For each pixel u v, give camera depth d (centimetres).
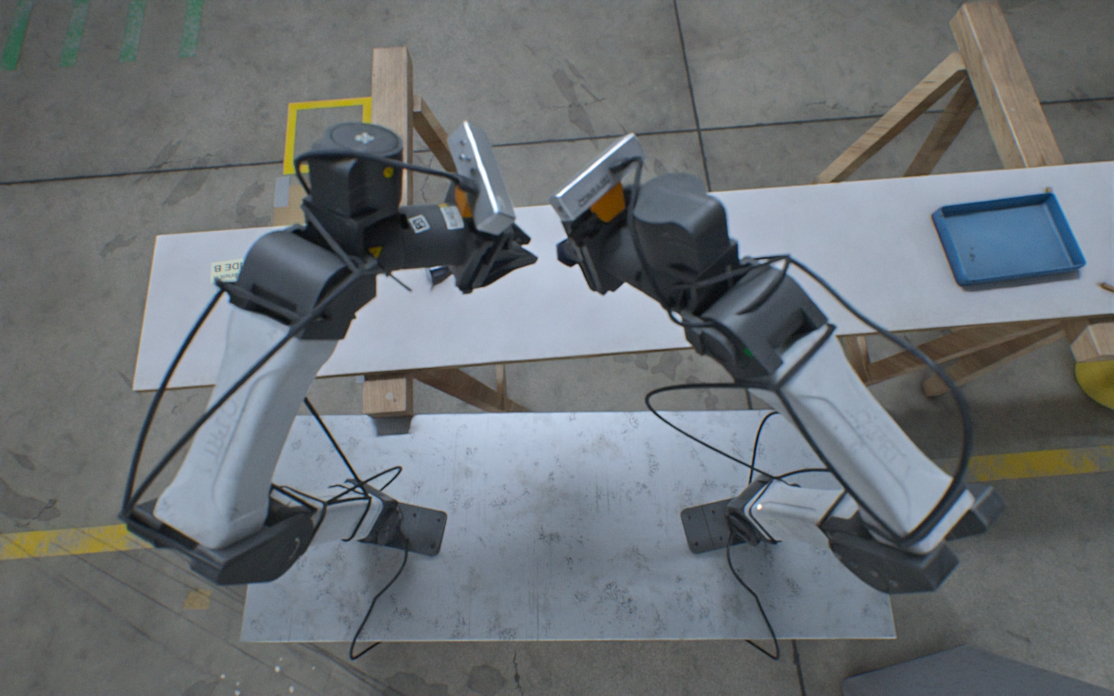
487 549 84.7
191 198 182.0
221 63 198.7
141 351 87.5
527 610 82.0
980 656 128.7
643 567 83.5
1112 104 186.1
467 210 45.2
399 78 105.2
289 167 184.8
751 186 179.3
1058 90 188.2
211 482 40.4
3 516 152.5
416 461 88.9
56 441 158.5
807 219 92.3
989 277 85.8
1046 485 149.7
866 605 81.3
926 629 139.8
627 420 90.2
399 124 102.0
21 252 177.2
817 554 83.5
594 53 196.8
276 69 197.4
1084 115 185.0
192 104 193.5
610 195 46.7
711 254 40.4
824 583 82.3
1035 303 87.0
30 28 205.4
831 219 92.2
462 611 82.1
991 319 86.4
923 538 39.6
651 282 43.0
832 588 82.1
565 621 81.4
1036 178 93.8
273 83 195.6
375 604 82.6
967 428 32.1
